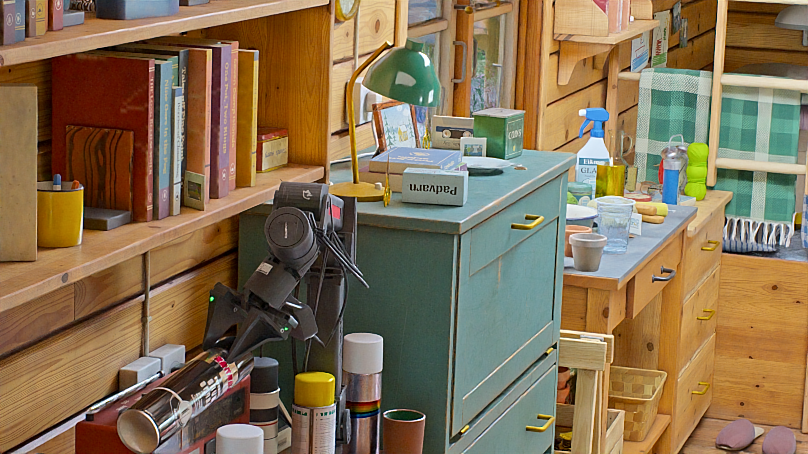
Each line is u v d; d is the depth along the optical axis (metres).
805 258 6.267
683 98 6.135
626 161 6.681
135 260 3.140
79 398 3.000
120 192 2.762
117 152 2.753
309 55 3.263
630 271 4.588
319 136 3.281
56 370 2.921
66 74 2.768
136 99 2.741
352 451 3.277
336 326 2.906
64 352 2.939
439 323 3.394
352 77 3.502
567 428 5.057
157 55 2.842
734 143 6.105
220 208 2.894
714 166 6.073
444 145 4.113
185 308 3.341
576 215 4.940
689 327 5.713
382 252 3.404
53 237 2.576
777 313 6.180
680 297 5.386
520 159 4.008
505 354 3.756
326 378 3.057
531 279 3.892
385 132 3.836
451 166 3.674
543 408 4.093
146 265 3.167
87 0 2.784
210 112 2.900
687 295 5.641
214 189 2.960
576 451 4.360
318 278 3.082
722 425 6.229
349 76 4.003
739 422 6.049
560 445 4.856
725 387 6.270
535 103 5.451
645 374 5.437
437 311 3.391
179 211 2.837
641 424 5.178
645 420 5.180
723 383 6.270
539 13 5.400
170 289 3.276
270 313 2.775
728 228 6.298
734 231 6.160
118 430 2.648
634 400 5.156
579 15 5.521
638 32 5.800
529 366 4.014
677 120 6.148
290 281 2.806
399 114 3.904
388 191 3.465
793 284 6.150
